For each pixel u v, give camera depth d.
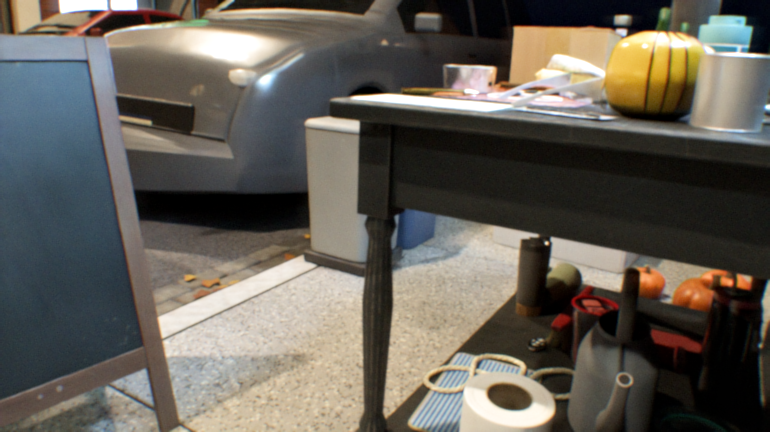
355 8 3.794
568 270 1.634
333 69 3.107
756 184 0.596
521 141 0.723
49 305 1.137
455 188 0.787
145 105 3.123
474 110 0.720
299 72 2.943
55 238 1.148
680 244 0.649
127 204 1.256
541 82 0.887
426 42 3.959
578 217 0.705
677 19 1.028
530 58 1.235
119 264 1.247
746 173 0.599
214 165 2.891
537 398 0.970
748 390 1.204
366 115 0.791
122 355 1.242
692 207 0.634
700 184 0.625
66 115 1.167
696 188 0.628
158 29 3.501
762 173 0.591
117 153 1.241
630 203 0.669
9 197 1.086
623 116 0.729
